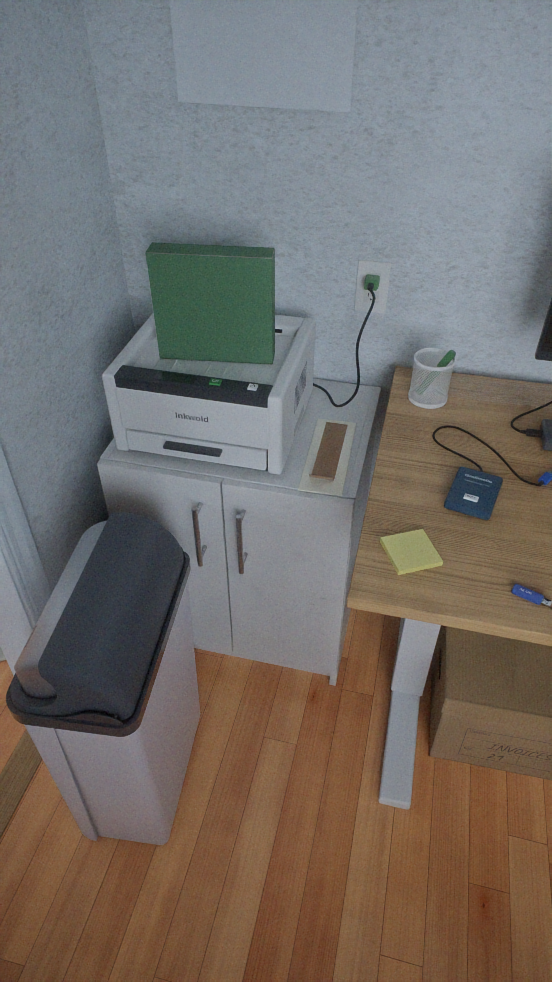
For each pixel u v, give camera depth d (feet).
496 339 4.821
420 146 4.134
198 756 5.215
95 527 4.056
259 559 4.759
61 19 3.894
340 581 4.708
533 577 3.407
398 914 4.416
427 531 3.654
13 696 3.502
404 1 3.701
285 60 4.010
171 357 4.470
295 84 4.075
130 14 4.050
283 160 4.373
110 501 4.730
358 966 4.205
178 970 4.187
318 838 4.765
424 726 5.412
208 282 4.093
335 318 5.007
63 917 4.401
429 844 4.740
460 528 3.673
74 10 4.006
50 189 4.032
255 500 4.387
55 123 3.983
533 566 3.464
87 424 4.952
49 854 4.686
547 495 3.881
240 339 4.329
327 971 4.185
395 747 5.152
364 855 4.683
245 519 4.526
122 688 3.370
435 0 3.667
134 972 4.180
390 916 4.408
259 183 4.502
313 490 4.290
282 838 4.764
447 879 4.574
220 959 4.229
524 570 3.442
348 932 4.339
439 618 3.242
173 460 4.534
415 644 5.055
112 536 3.915
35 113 3.782
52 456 4.532
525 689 4.710
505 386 4.761
